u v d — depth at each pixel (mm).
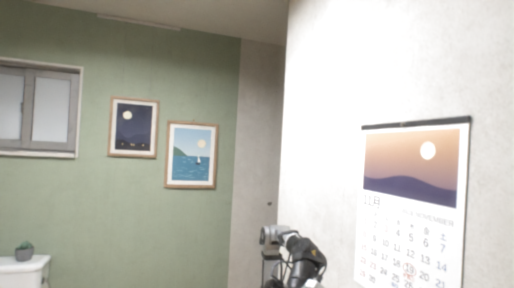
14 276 1554
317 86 1084
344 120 918
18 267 1558
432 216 605
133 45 1914
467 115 546
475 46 545
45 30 1762
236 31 2021
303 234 1122
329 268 948
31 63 1746
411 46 686
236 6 1665
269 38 2114
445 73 600
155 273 1968
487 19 528
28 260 1636
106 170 1872
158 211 1971
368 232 782
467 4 564
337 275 906
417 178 646
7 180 1710
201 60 2051
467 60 558
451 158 573
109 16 1856
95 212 1854
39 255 1718
